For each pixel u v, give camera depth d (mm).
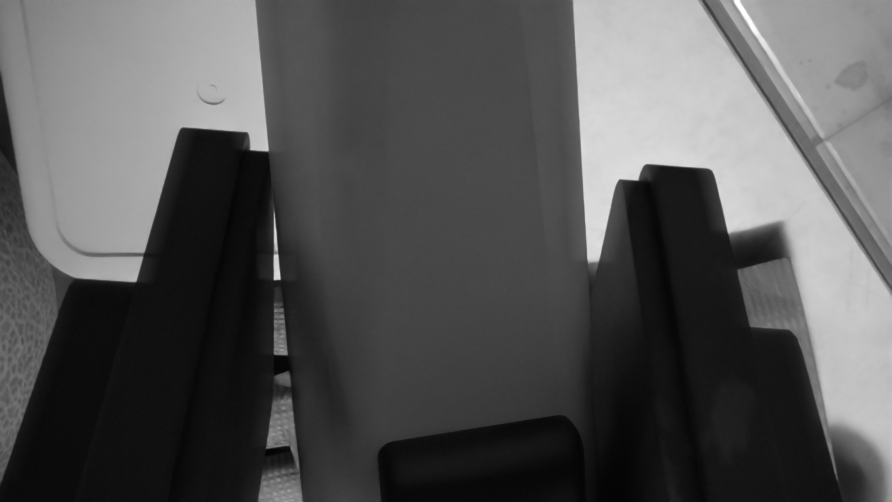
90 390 90
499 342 89
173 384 81
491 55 83
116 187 264
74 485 84
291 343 98
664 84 356
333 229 86
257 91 255
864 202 1222
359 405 89
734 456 80
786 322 367
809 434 93
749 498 78
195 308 86
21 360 299
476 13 82
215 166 97
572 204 89
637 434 90
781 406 95
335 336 88
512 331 89
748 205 369
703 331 89
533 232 88
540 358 91
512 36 83
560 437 90
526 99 84
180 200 94
